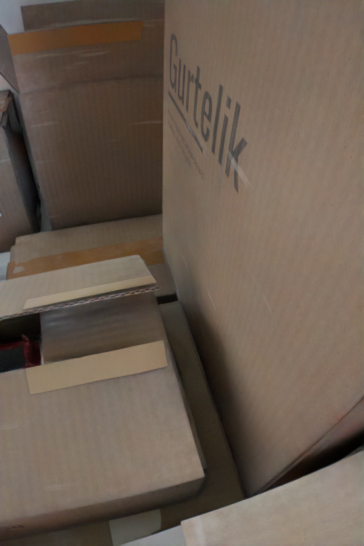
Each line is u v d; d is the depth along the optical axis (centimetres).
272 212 18.8
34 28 46.7
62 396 27.9
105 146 49.2
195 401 39.6
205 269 33.2
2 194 52.5
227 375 32.6
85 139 47.6
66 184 52.1
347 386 14.8
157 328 33.8
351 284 13.5
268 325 22.0
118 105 45.2
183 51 27.2
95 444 26.2
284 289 19.1
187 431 27.2
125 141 49.5
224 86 21.4
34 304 27.7
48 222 65.6
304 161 15.1
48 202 53.5
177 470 25.7
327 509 17.9
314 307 16.4
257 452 27.7
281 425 22.3
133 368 29.4
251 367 26.2
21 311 27.1
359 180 12.0
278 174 17.4
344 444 21.1
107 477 25.0
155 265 51.8
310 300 16.7
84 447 26.0
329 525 17.5
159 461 25.9
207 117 25.1
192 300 40.6
